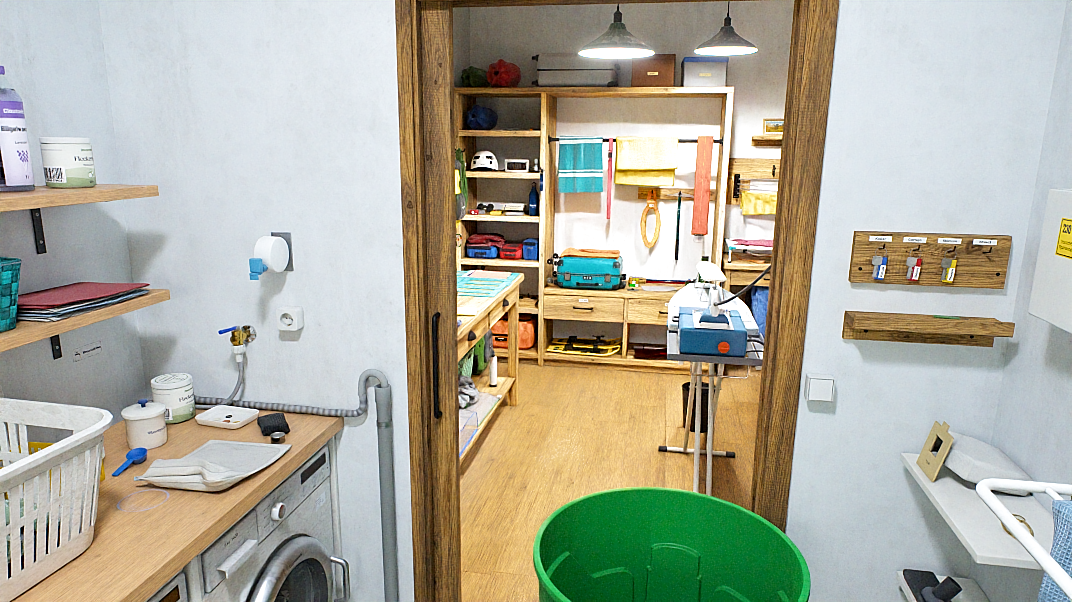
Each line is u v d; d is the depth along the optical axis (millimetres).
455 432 2070
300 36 1847
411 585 2169
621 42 3176
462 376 4088
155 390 1964
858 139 1658
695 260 5537
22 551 1231
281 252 1940
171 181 2010
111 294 1708
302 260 1990
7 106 1512
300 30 1844
